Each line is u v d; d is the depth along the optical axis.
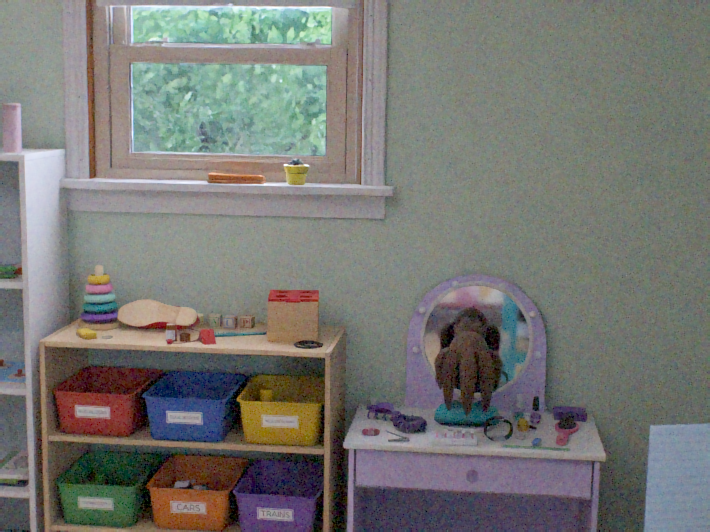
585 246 3.185
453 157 3.190
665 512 1.721
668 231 3.153
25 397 3.421
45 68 3.285
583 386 3.247
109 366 3.402
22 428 3.437
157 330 3.183
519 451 2.890
